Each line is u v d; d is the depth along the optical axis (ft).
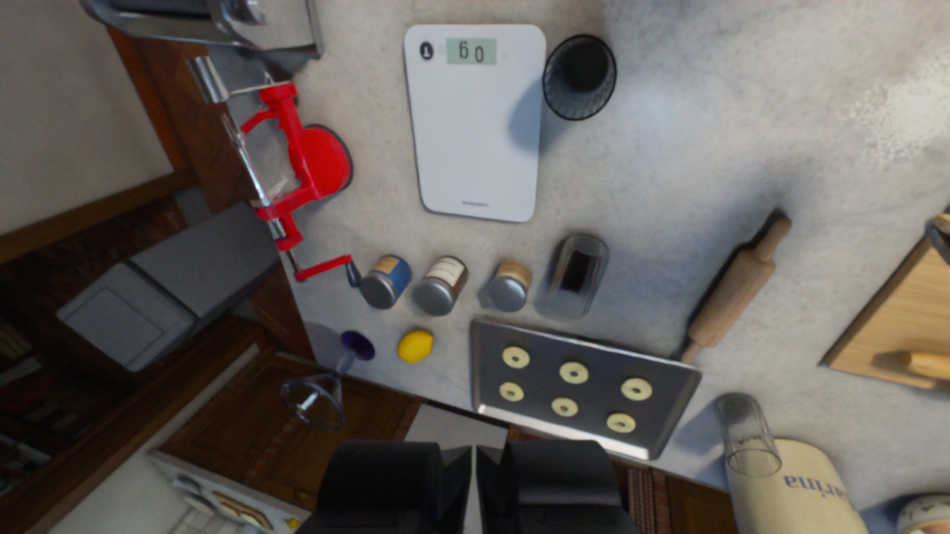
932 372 1.338
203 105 5.485
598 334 1.944
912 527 1.801
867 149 1.187
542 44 1.239
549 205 1.618
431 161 1.603
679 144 1.337
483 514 0.357
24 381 13.578
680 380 1.949
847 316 1.505
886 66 1.068
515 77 1.319
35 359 14.396
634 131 1.356
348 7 1.407
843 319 1.517
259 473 6.390
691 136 1.311
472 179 1.593
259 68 1.661
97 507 5.932
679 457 2.306
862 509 2.091
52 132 4.604
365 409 7.481
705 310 1.585
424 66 1.390
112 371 13.361
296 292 2.521
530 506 0.210
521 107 1.370
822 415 1.813
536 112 1.364
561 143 1.456
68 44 4.589
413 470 0.218
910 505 1.878
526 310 1.999
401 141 1.656
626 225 1.566
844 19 1.041
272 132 1.836
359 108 1.626
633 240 1.594
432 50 1.343
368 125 1.660
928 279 1.292
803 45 1.095
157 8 1.245
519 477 0.216
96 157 5.065
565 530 0.185
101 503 5.977
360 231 2.033
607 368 2.055
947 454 1.728
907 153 1.163
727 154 1.310
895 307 1.376
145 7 1.255
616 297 1.782
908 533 1.813
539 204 1.629
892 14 1.009
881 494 1.986
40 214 4.643
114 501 6.164
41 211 4.646
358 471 0.217
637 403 2.141
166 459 6.456
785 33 1.092
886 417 1.714
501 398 2.500
